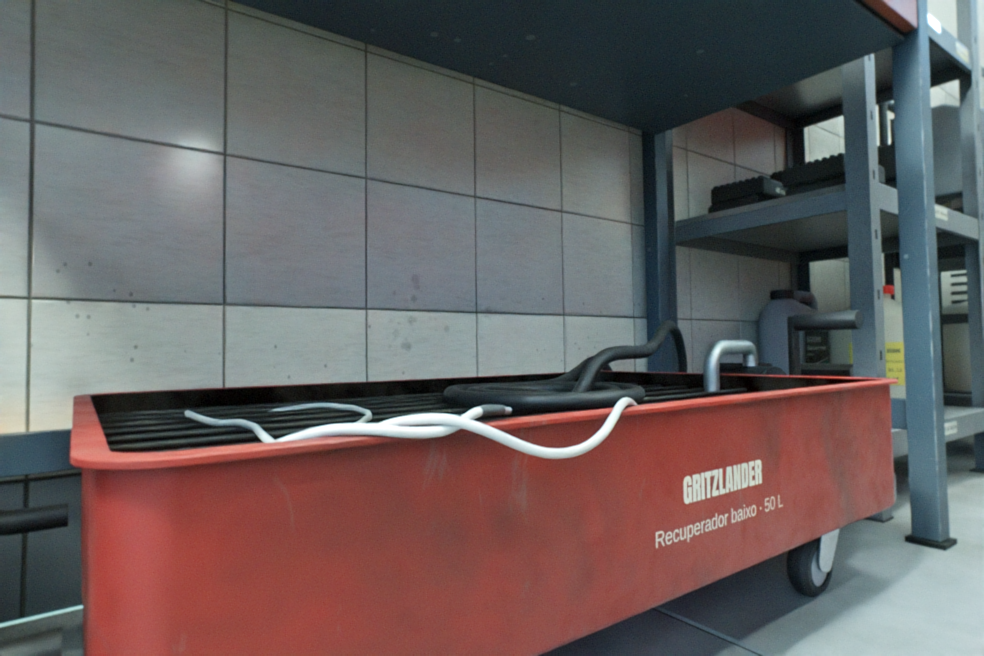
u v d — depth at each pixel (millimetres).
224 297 761
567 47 851
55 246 657
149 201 713
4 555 621
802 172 1115
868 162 948
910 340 836
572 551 369
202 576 245
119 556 236
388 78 912
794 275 1621
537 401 563
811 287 1692
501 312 1027
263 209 793
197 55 751
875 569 733
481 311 1001
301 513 270
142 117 712
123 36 704
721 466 467
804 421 548
